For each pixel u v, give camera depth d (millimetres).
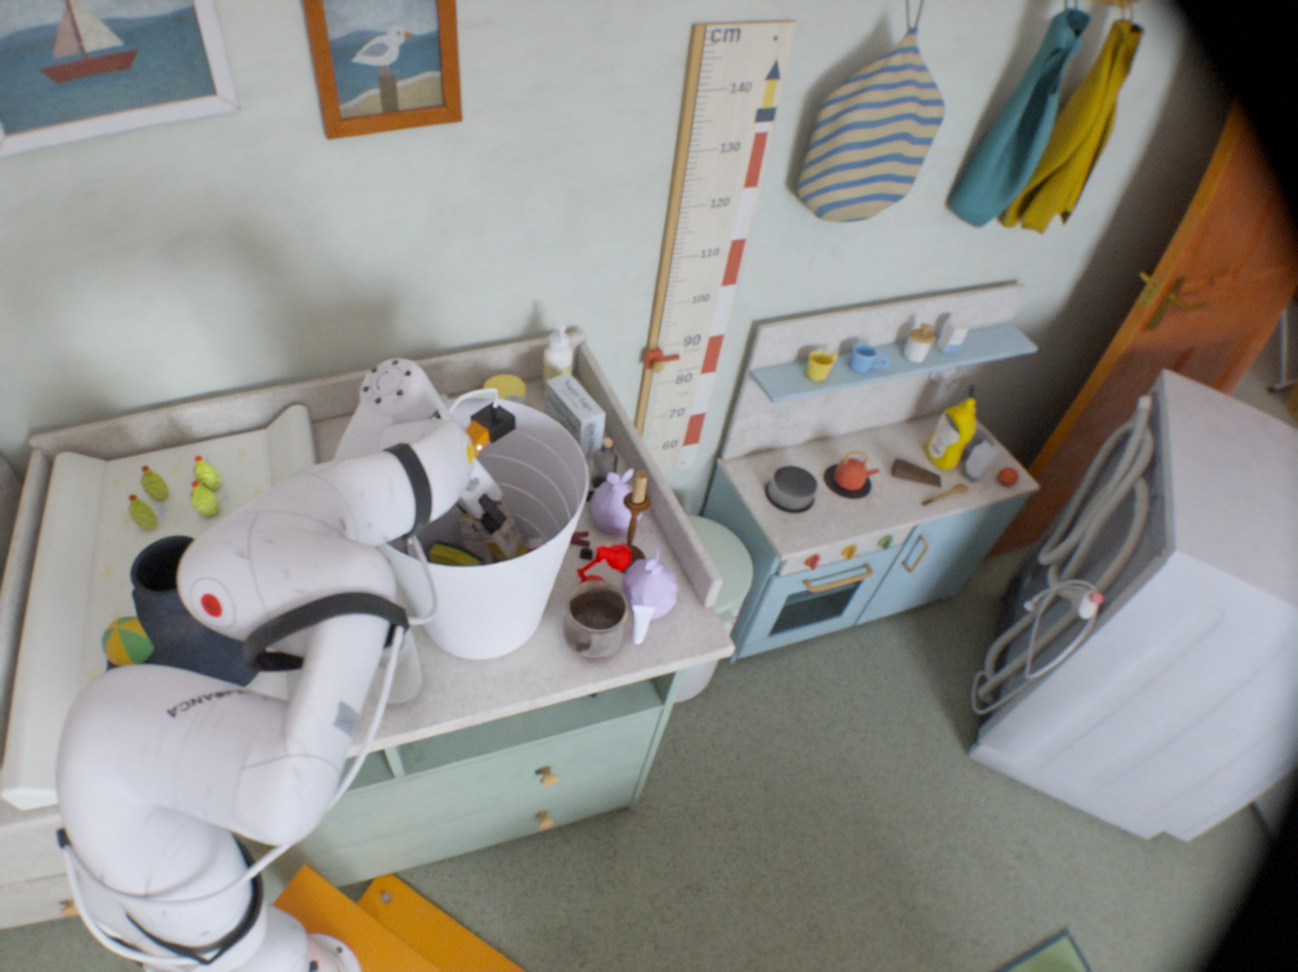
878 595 1894
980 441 1785
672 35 1037
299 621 440
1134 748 1464
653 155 1178
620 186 1205
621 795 1618
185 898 441
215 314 1177
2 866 1234
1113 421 1830
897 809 1714
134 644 943
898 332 1600
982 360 1593
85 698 434
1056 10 1129
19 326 1089
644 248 1309
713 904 1591
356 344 1295
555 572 907
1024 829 1659
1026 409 2064
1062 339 1858
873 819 1701
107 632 943
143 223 1035
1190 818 1483
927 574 1889
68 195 972
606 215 1239
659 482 1134
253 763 407
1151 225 1613
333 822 1284
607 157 1160
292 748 410
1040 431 2183
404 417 736
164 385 1247
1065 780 1646
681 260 1333
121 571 1093
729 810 1732
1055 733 1573
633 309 1405
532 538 1059
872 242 1437
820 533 1620
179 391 1264
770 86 1120
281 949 588
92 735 420
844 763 1799
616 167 1177
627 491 1120
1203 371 1809
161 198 1016
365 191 1096
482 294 1289
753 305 1480
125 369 1202
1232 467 1269
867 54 1129
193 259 1098
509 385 1326
